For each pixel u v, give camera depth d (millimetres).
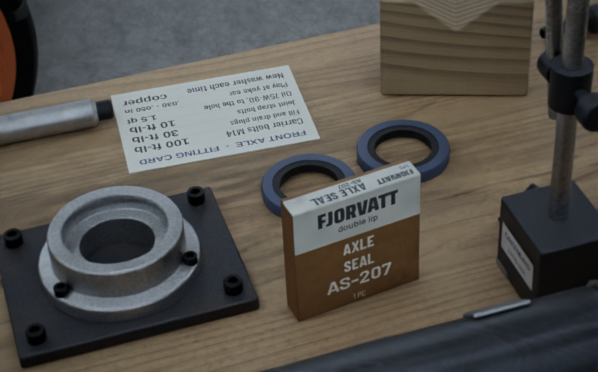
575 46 741
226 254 874
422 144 974
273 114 1009
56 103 1034
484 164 953
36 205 938
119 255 878
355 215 806
